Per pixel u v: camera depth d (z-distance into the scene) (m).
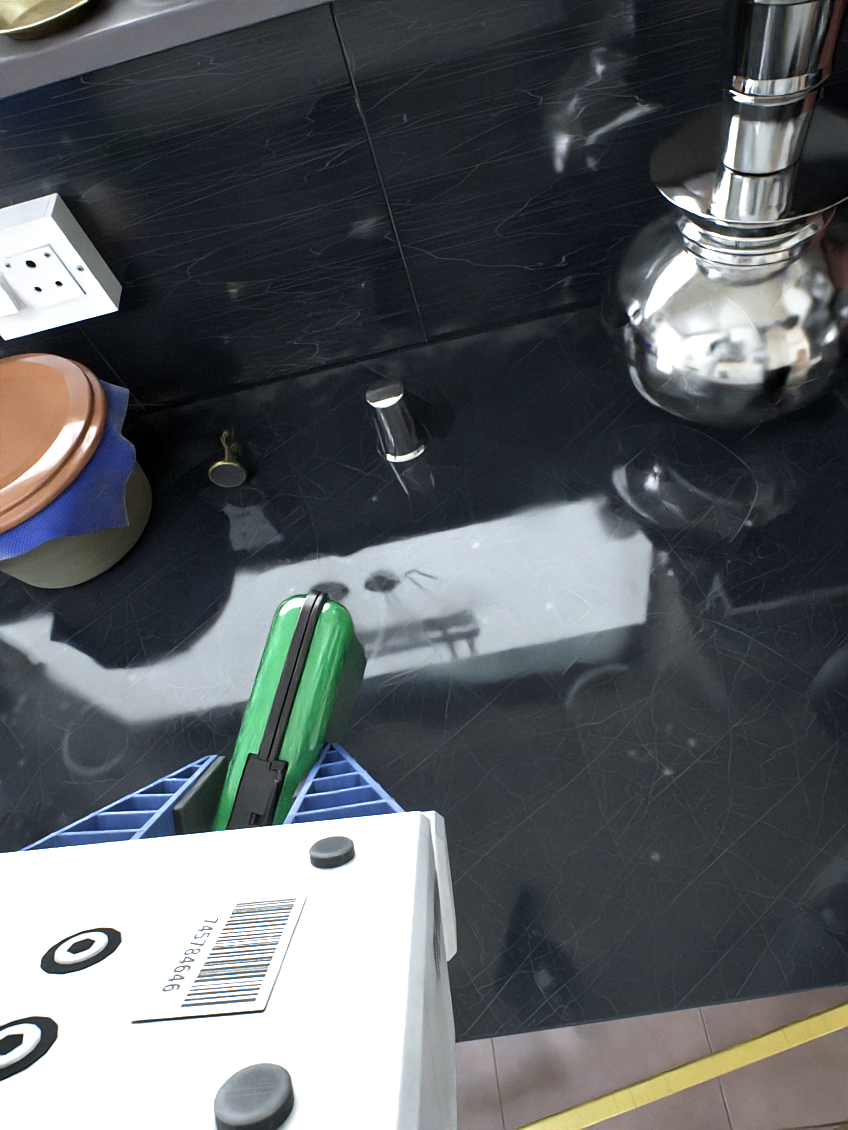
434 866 0.107
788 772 0.468
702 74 0.551
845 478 0.569
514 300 0.709
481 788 0.502
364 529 0.635
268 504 0.671
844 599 0.519
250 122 0.541
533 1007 0.429
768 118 0.425
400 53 0.514
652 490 0.598
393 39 0.506
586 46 0.525
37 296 0.604
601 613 0.551
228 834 0.108
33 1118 0.058
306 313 0.693
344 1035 0.063
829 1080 0.979
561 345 0.702
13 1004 0.073
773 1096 0.982
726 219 0.444
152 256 0.623
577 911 0.451
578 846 0.470
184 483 0.706
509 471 0.636
